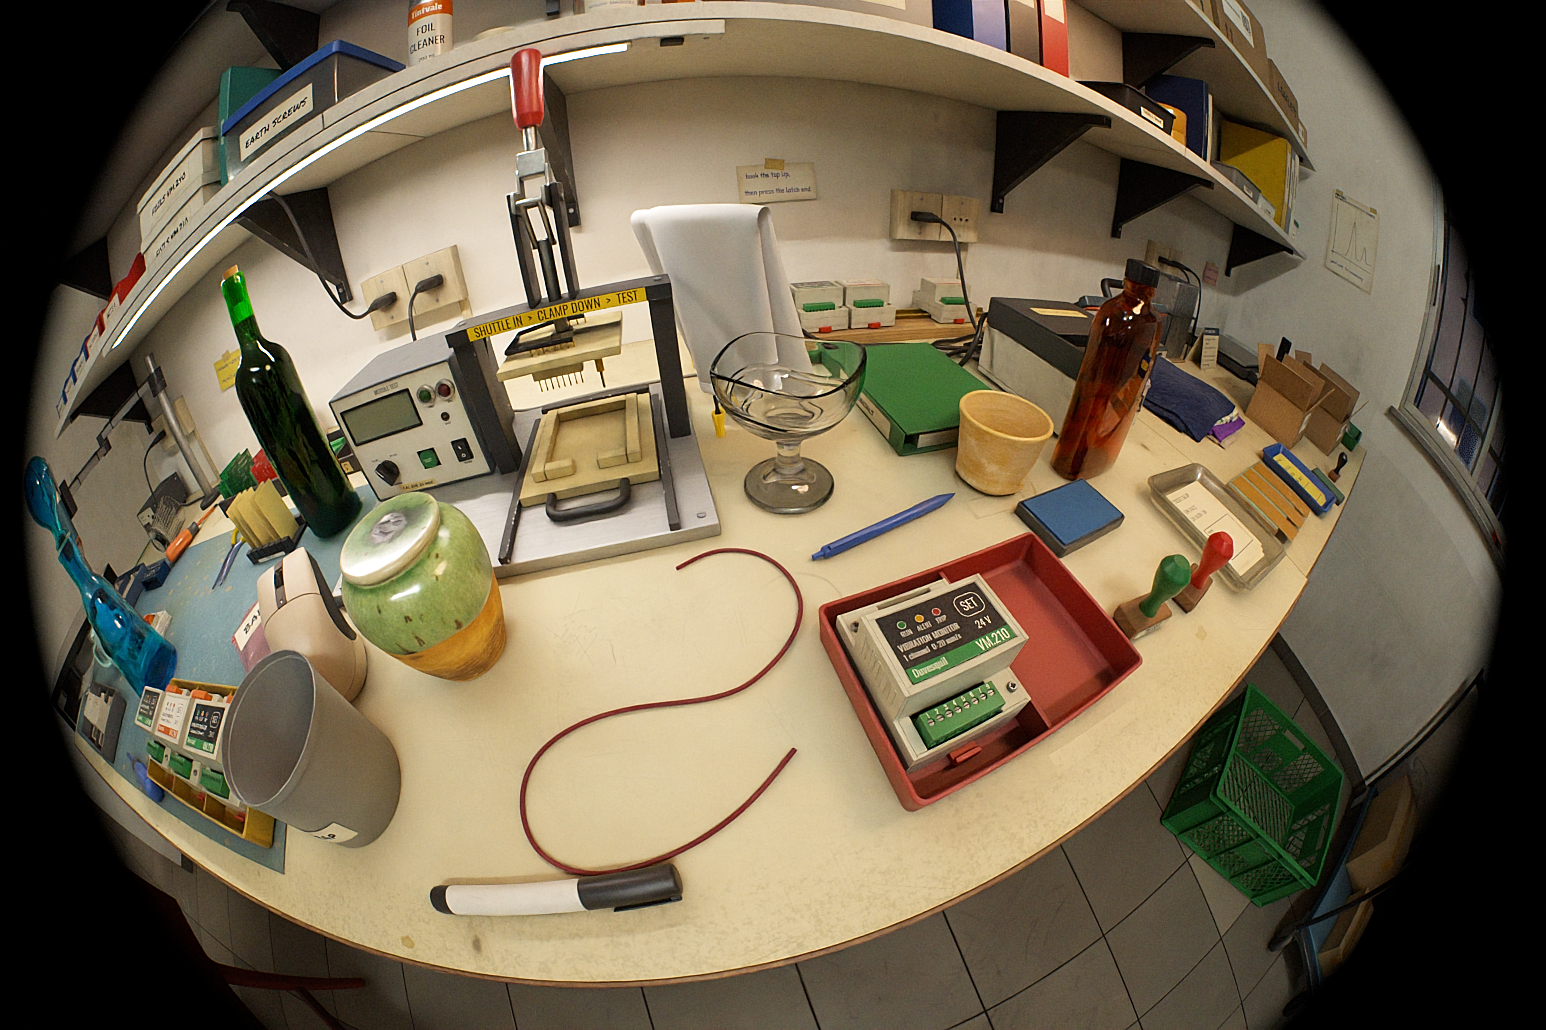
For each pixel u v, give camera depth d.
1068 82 0.304
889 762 0.189
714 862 0.170
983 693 0.191
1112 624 0.223
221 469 0.492
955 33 0.301
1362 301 0.393
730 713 0.234
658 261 0.372
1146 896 0.535
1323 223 0.436
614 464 0.374
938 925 0.644
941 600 0.212
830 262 0.683
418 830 0.160
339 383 0.542
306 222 0.322
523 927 0.132
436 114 0.303
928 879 0.156
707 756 0.215
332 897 0.104
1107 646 0.227
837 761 0.210
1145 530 0.319
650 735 0.224
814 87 0.491
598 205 0.537
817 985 0.564
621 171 0.515
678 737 0.223
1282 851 0.306
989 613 0.204
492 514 0.350
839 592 0.297
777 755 0.214
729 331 0.391
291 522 0.342
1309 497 0.361
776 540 0.337
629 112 0.462
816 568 0.315
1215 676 0.201
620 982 0.117
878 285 0.618
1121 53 0.435
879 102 0.519
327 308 0.462
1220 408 0.509
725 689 0.246
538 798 0.190
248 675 0.133
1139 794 0.763
